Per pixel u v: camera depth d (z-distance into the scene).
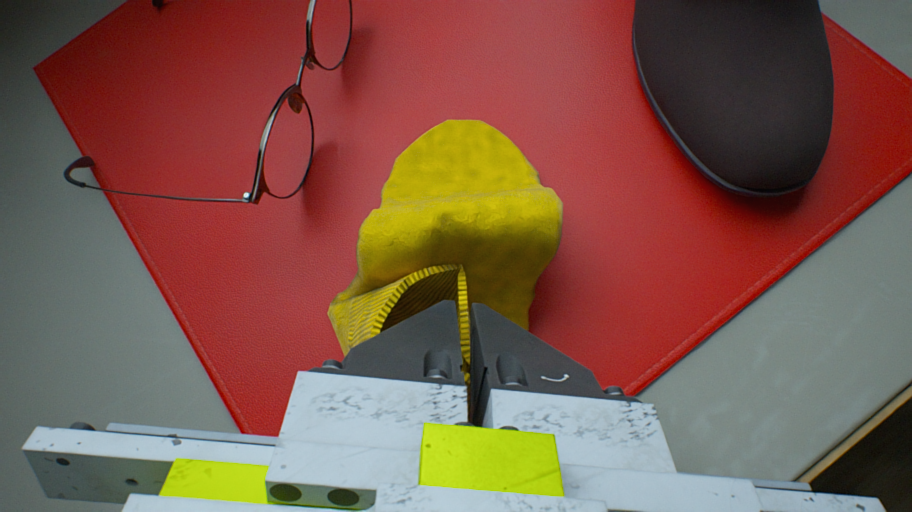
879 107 0.261
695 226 0.258
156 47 0.338
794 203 0.254
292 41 0.324
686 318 0.247
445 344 0.171
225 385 0.271
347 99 0.307
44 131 0.336
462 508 0.107
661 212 0.262
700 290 0.250
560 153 0.279
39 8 0.366
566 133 0.281
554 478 0.114
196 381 0.276
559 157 0.278
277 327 0.275
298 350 0.270
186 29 0.339
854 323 0.238
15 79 0.351
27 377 0.291
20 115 0.342
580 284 0.259
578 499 0.111
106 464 0.132
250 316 0.279
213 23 0.337
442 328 0.183
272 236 0.290
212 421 0.269
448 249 0.207
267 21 0.331
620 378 0.244
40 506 0.270
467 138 0.282
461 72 0.301
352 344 0.219
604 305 0.254
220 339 0.278
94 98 0.334
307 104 0.283
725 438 0.233
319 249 0.284
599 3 0.300
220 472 0.128
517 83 0.294
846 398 0.231
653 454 0.135
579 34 0.296
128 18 0.349
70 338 0.294
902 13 0.275
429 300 0.220
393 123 0.298
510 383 0.152
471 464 0.115
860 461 0.958
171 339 0.285
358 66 0.312
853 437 0.229
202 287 0.288
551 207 0.215
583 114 0.283
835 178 0.255
